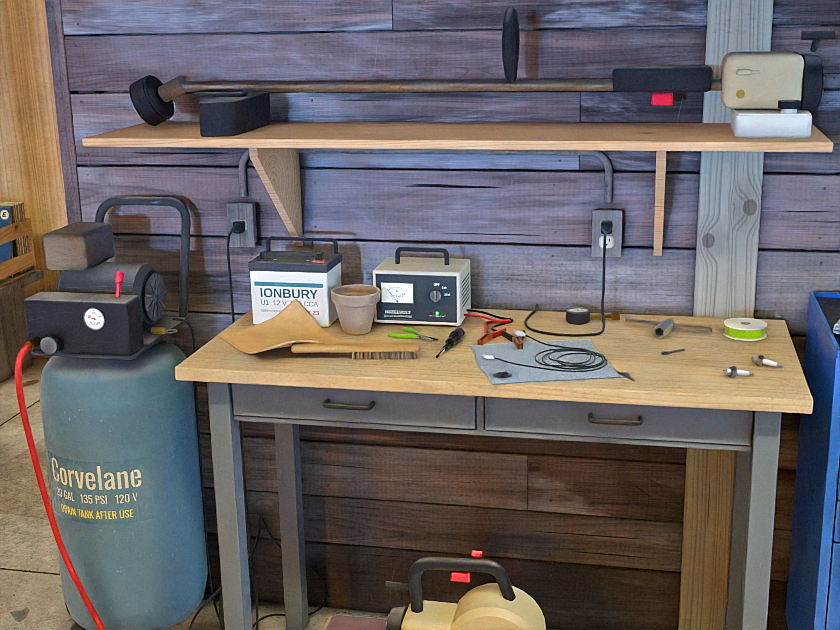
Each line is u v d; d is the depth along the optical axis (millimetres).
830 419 2270
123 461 2688
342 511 3107
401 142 2414
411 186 2822
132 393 2663
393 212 2849
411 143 2410
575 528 2975
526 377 2314
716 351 2459
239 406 2489
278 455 2953
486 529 3031
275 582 3212
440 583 3104
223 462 2523
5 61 5241
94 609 2749
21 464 4249
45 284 5508
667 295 2762
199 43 2839
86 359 2712
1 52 5234
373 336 2620
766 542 2307
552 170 2762
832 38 2303
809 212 2640
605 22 2623
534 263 2809
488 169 2848
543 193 2756
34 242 5460
